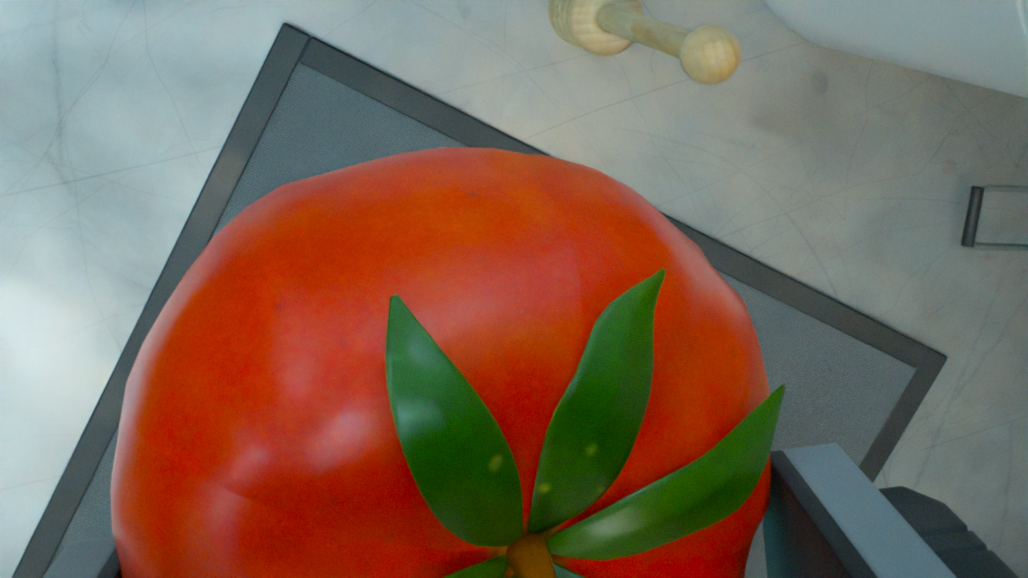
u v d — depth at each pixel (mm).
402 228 103
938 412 435
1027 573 461
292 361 96
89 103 353
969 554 105
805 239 408
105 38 349
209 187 362
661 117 387
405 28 365
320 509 96
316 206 107
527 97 377
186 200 365
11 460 375
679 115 388
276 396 96
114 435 376
